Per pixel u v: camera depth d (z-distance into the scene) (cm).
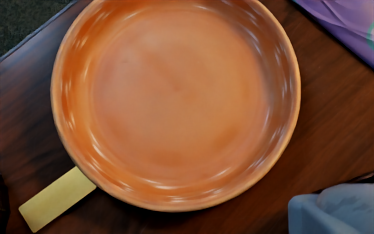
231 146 35.0
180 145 34.8
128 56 36.5
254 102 36.0
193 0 37.7
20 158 35.1
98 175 32.3
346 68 37.7
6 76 36.8
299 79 34.4
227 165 34.5
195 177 34.3
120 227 34.0
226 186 32.9
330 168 35.6
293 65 34.7
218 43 37.1
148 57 36.5
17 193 34.5
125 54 36.6
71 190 34.2
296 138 36.1
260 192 35.0
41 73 36.9
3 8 117.4
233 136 35.2
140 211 34.4
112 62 36.4
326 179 35.3
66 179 34.3
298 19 38.7
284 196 34.9
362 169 35.6
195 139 34.9
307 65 37.7
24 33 115.8
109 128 35.1
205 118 35.3
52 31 37.9
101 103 35.6
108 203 34.5
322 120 36.5
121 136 34.9
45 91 36.5
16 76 36.8
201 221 34.3
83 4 38.5
